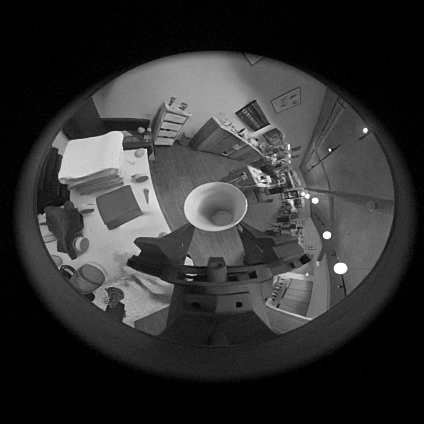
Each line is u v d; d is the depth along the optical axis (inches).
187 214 4.34
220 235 64.89
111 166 3.50
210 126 32.13
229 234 71.22
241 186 57.80
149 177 9.86
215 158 71.15
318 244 107.94
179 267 2.12
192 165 54.22
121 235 7.05
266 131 43.15
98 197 4.66
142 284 6.77
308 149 61.25
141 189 9.22
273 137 48.60
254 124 33.87
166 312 6.05
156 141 29.20
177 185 47.07
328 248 70.09
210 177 64.30
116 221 6.61
